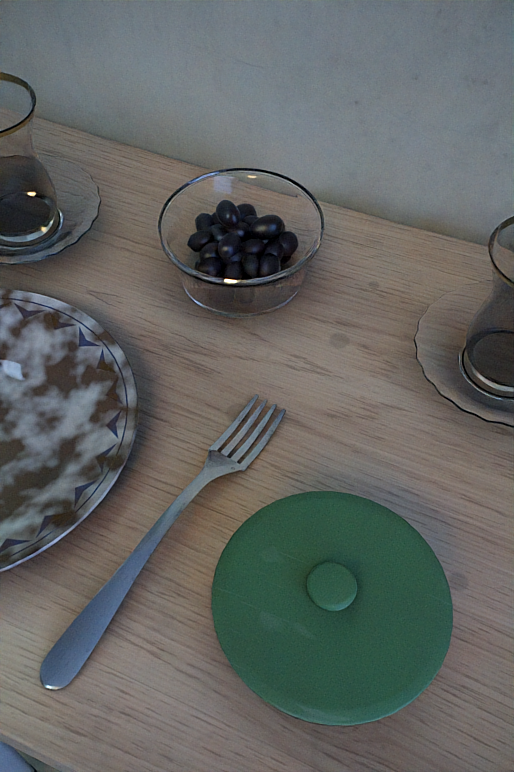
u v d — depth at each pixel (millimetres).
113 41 598
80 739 384
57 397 492
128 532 444
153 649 407
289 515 393
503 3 468
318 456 471
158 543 424
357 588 370
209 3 543
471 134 533
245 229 536
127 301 544
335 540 384
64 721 389
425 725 386
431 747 381
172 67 592
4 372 504
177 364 512
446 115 530
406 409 489
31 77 659
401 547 382
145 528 445
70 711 391
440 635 359
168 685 397
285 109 577
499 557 433
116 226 586
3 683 400
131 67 608
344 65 534
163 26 570
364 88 540
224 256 512
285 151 604
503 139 527
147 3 563
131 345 521
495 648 406
